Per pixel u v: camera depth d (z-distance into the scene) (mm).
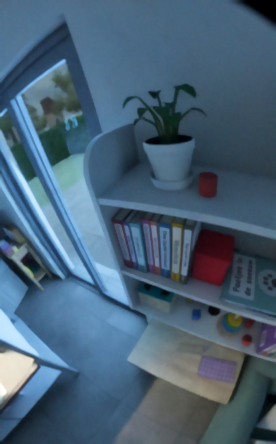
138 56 273
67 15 217
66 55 387
